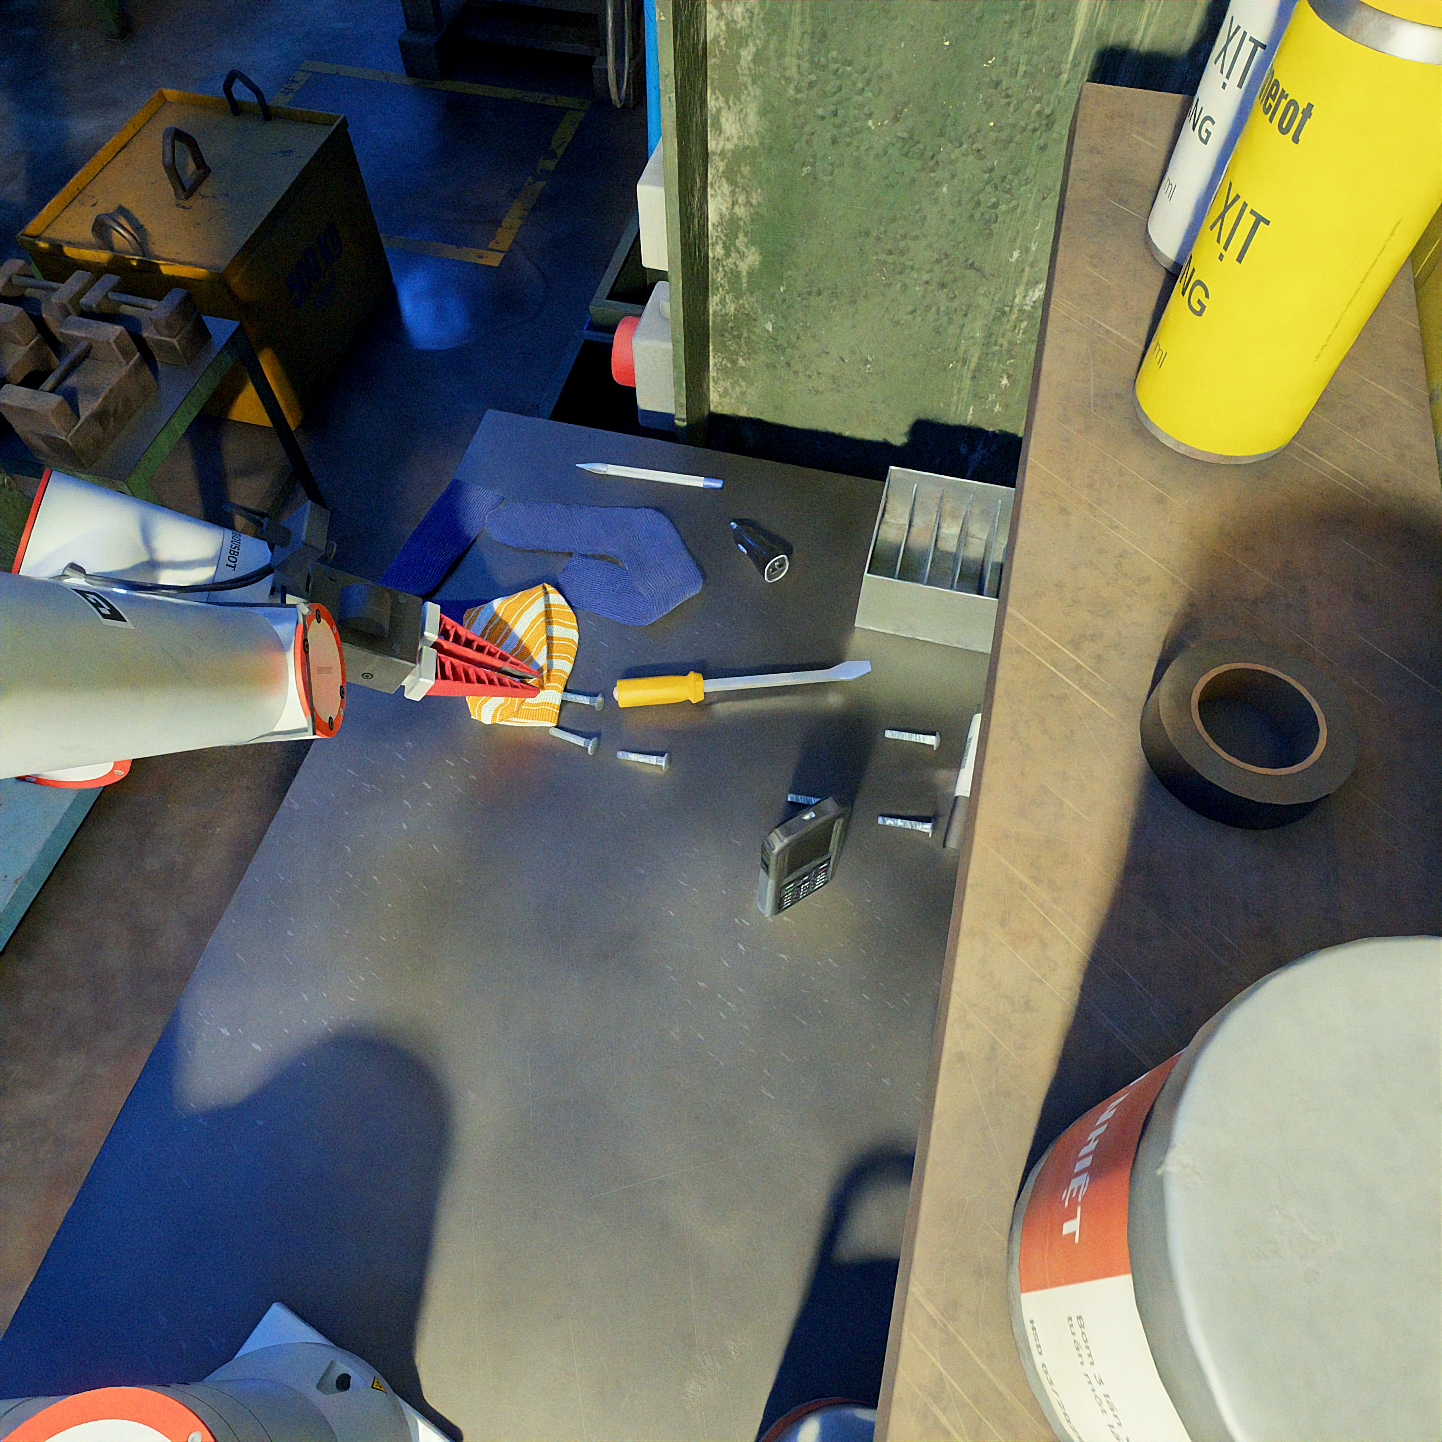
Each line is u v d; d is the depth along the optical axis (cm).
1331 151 31.1
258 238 194.8
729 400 116.3
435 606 78.6
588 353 174.2
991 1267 27.1
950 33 79.9
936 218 92.5
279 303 205.0
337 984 73.6
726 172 93.9
